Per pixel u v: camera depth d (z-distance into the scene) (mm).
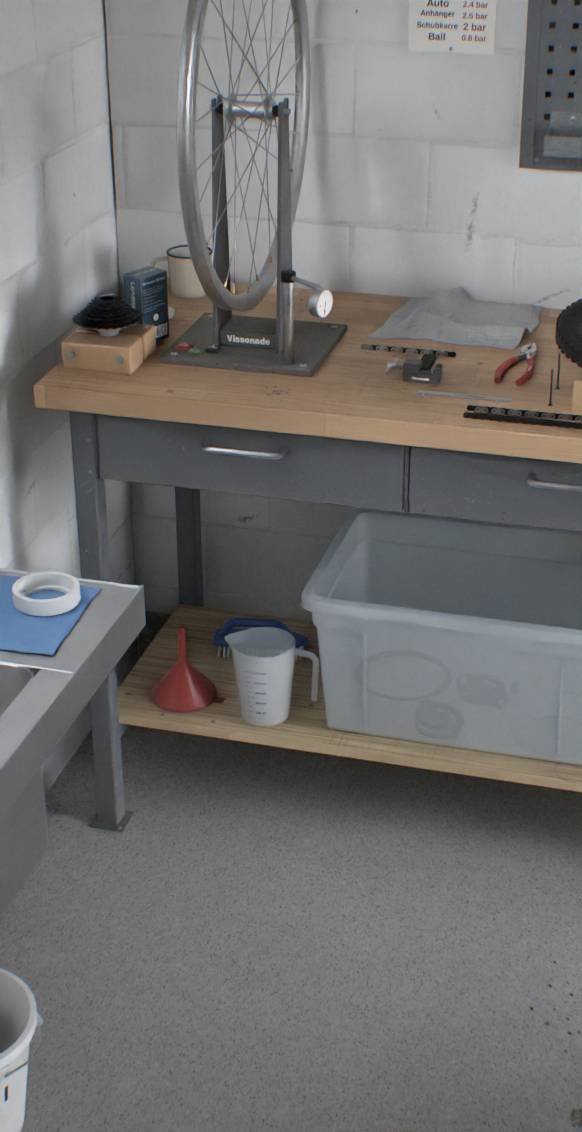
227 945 2797
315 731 2979
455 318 2957
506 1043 2588
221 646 3228
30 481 2948
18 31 2685
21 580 2020
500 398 2614
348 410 2576
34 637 1938
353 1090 2501
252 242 3133
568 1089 2501
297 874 2967
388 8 2878
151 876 2964
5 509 2860
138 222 3176
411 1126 2437
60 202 2926
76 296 3046
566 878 2954
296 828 3090
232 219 3123
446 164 2970
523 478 2566
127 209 3171
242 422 2609
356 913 2870
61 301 2984
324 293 2600
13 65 2682
